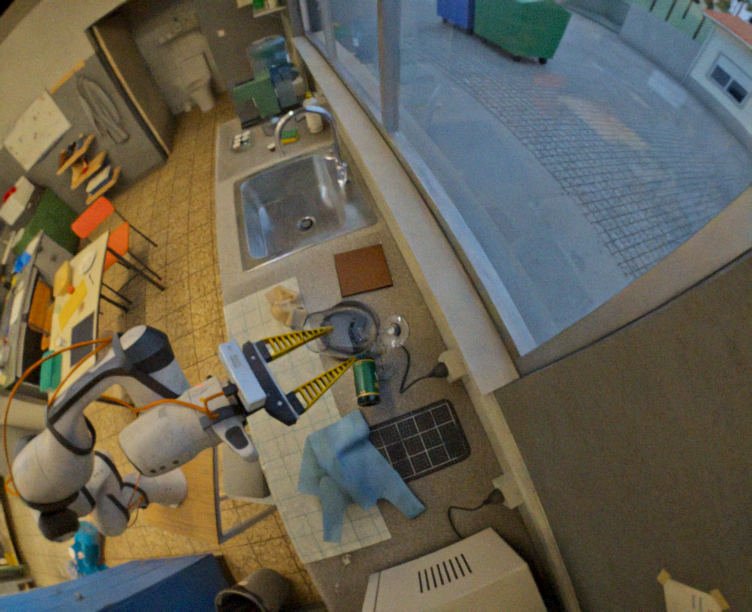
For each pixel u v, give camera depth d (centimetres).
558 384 36.2
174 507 74.3
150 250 201.1
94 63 84.7
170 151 244.3
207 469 80.9
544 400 41.4
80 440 24.2
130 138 183.3
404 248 87.7
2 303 102.7
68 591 39.2
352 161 107.9
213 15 122.4
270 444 74.2
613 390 25.9
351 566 64.3
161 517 73.1
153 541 128.4
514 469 58.6
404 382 80.9
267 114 106.9
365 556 65.5
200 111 278.1
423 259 71.1
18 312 101.2
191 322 180.4
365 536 67.3
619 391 25.0
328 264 92.0
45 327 128.9
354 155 103.9
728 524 11.7
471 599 40.8
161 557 125.1
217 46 155.0
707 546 13.6
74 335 98.7
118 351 27.1
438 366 71.7
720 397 13.4
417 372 81.8
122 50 112.7
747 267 9.5
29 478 15.6
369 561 65.0
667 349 17.9
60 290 100.5
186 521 73.9
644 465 22.9
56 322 100.9
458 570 51.1
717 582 11.1
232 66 183.7
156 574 84.7
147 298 186.1
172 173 234.0
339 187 102.6
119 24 88.9
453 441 75.8
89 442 27.0
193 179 228.1
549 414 41.1
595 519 34.3
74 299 105.6
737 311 11.0
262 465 72.2
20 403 88.3
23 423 104.1
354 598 61.0
